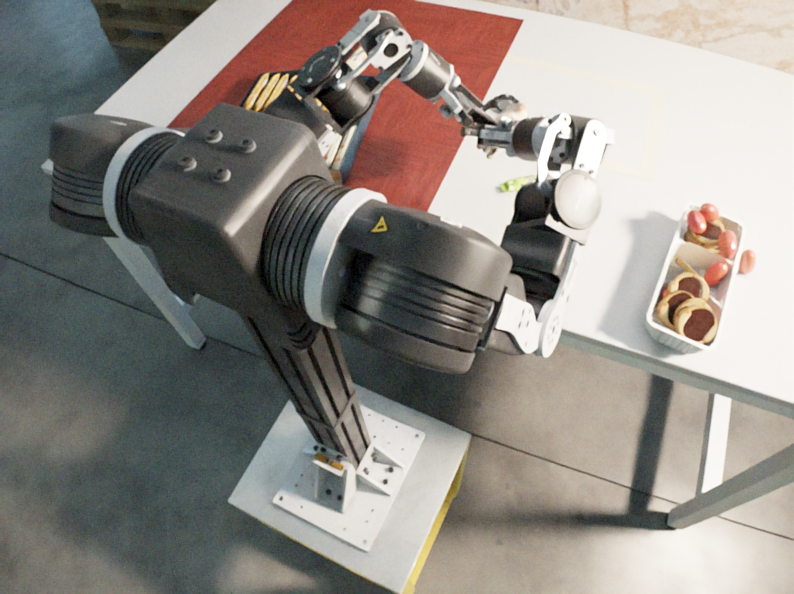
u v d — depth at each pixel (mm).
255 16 1253
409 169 931
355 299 344
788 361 702
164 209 335
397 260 324
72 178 409
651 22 1117
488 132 652
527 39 1143
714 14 1041
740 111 994
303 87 603
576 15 1178
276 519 951
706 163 916
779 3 959
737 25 1037
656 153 933
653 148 940
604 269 801
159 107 1074
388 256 327
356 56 1098
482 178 914
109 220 406
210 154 357
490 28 1169
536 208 565
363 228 339
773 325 735
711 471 1192
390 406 1060
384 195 900
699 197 873
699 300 697
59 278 1882
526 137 626
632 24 1140
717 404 1279
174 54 1183
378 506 947
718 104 1007
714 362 709
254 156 354
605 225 847
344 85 593
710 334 688
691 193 878
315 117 605
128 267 1301
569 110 1004
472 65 1092
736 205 861
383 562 904
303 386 614
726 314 749
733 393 727
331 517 940
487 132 651
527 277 555
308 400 653
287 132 366
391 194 901
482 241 326
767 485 918
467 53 1117
